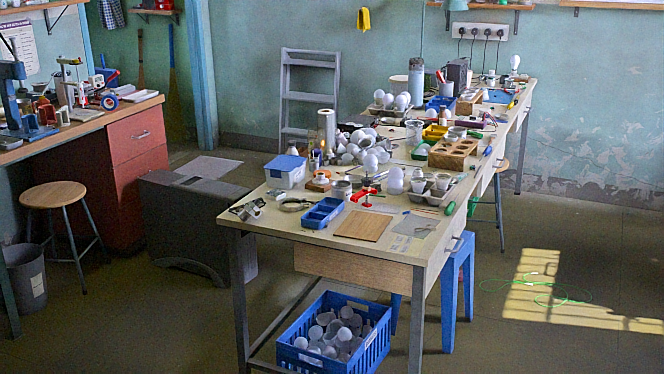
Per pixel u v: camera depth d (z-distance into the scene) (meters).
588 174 3.912
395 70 4.185
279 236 1.979
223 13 4.568
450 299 2.502
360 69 4.286
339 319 2.607
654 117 3.639
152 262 3.282
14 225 3.324
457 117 2.963
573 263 3.252
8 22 3.107
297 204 2.147
